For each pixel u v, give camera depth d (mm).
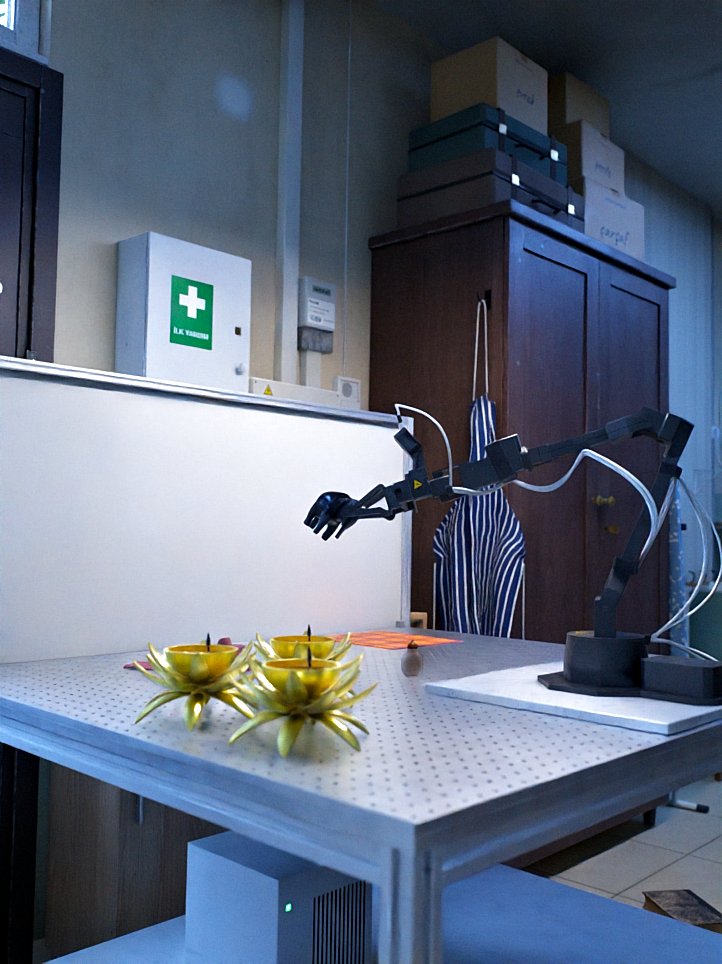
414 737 1167
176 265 2305
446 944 1814
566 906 2009
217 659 1238
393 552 2506
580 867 2899
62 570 1815
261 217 2709
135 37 2408
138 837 2013
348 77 2996
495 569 2576
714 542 4992
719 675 1358
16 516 1751
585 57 3423
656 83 3610
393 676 1656
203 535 2058
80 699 1384
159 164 2452
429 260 2874
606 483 3057
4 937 2097
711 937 1866
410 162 3020
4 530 1733
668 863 2947
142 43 2423
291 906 1506
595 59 3436
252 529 2159
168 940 1811
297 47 2782
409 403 2900
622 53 3390
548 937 1853
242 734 1103
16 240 2160
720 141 4129
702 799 3673
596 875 2833
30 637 1764
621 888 2732
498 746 1125
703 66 3473
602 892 2699
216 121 2596
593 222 3231
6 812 2108
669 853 3040
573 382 2934
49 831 2168
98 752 1217
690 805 3524
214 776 1027
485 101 2916
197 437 2054
